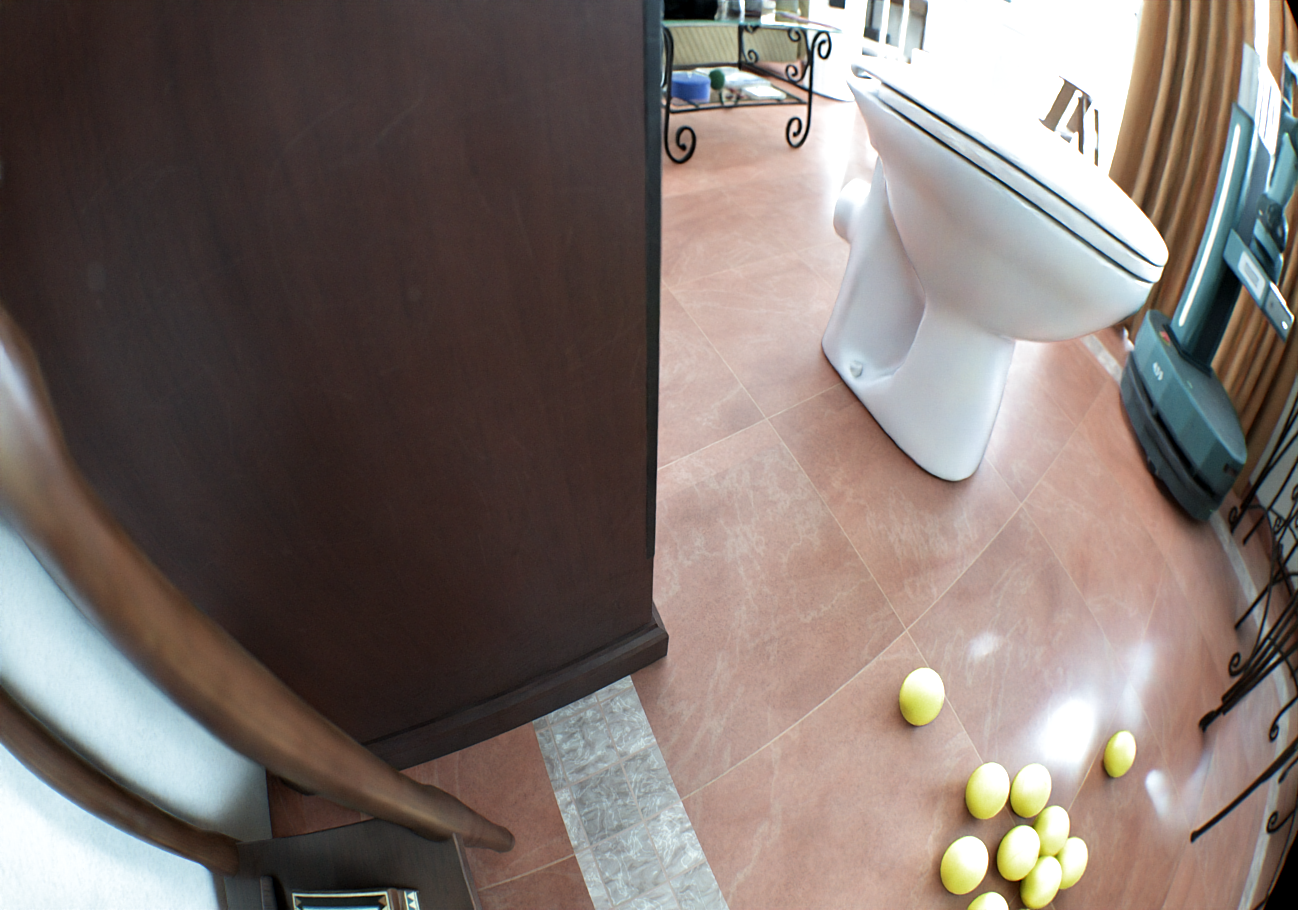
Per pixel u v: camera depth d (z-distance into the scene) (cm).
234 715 11.3
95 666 18.3
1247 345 43.9
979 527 67.9
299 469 23.5
